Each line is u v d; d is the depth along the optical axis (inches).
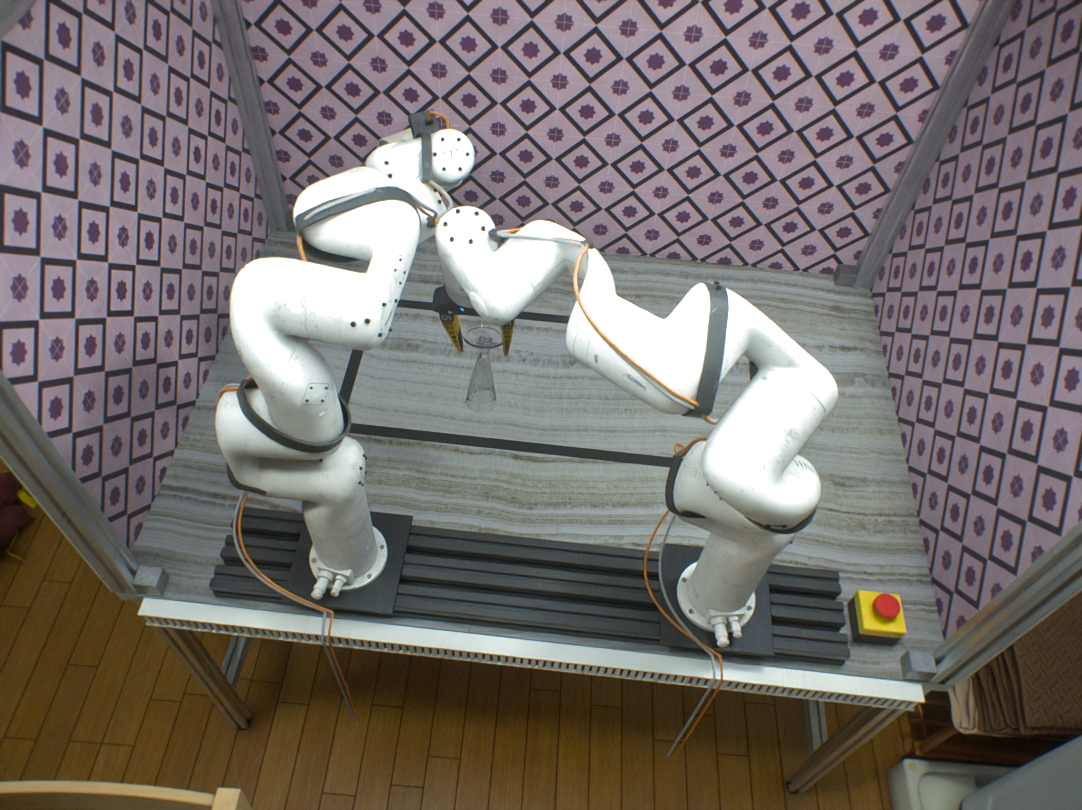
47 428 45.15
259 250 73.43
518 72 62.69
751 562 45.78
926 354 61.53
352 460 44.72
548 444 62.67
